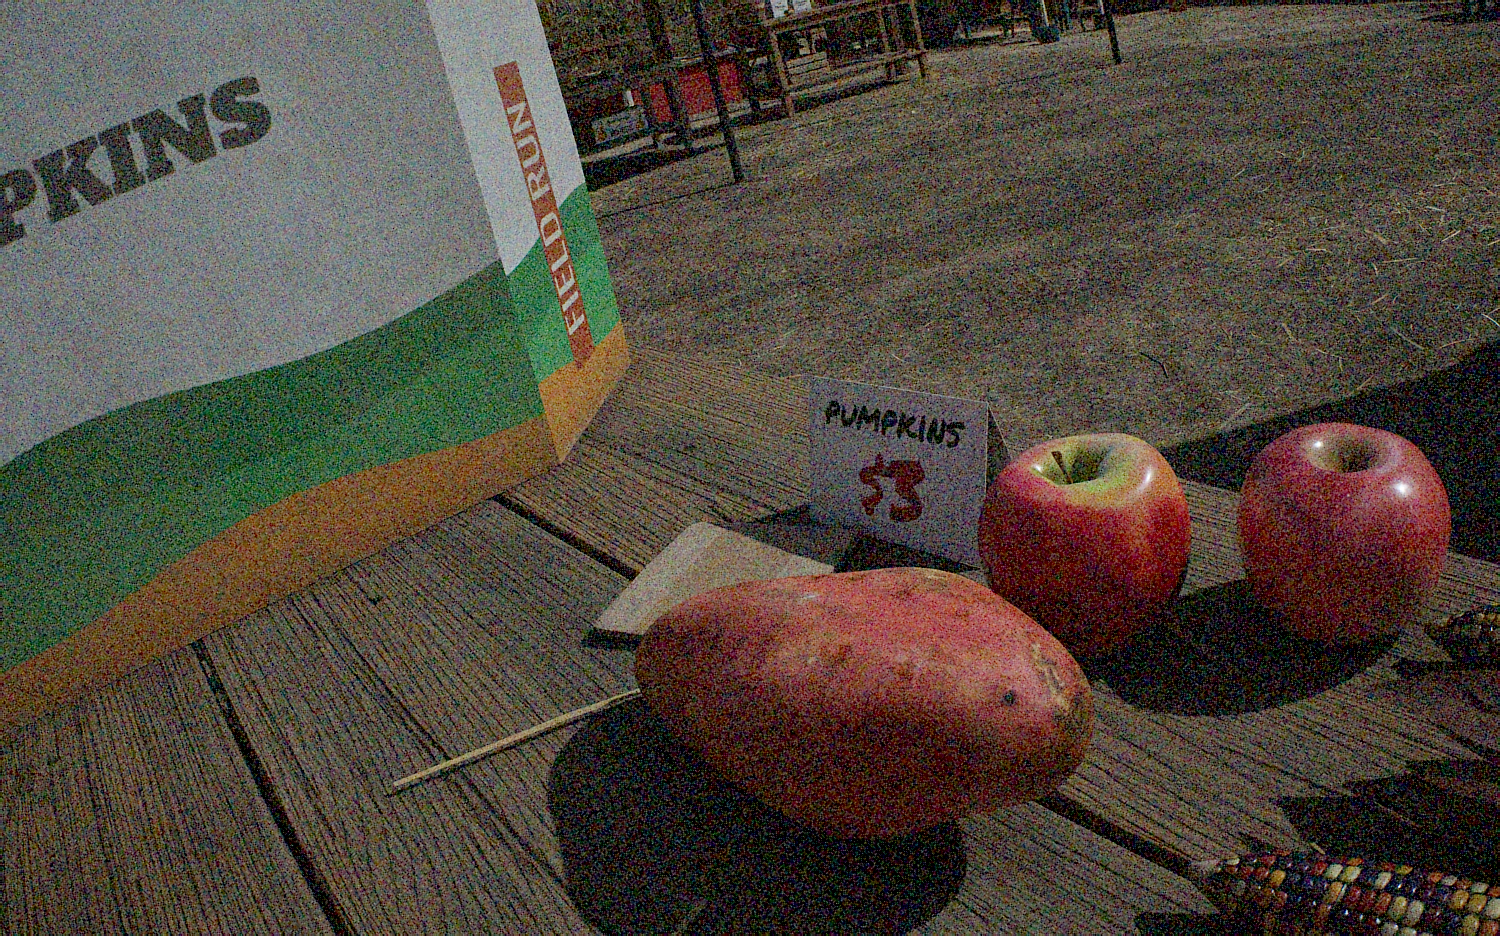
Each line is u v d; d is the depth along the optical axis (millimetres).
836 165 6717
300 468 647
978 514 509
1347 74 6538
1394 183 4081
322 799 458
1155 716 390
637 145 9946
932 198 5352
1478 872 276
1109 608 401
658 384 849
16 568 555
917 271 4273
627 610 536
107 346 566
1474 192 3780
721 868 375
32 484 554
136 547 597
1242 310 3188
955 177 5688
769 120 9426
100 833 459
